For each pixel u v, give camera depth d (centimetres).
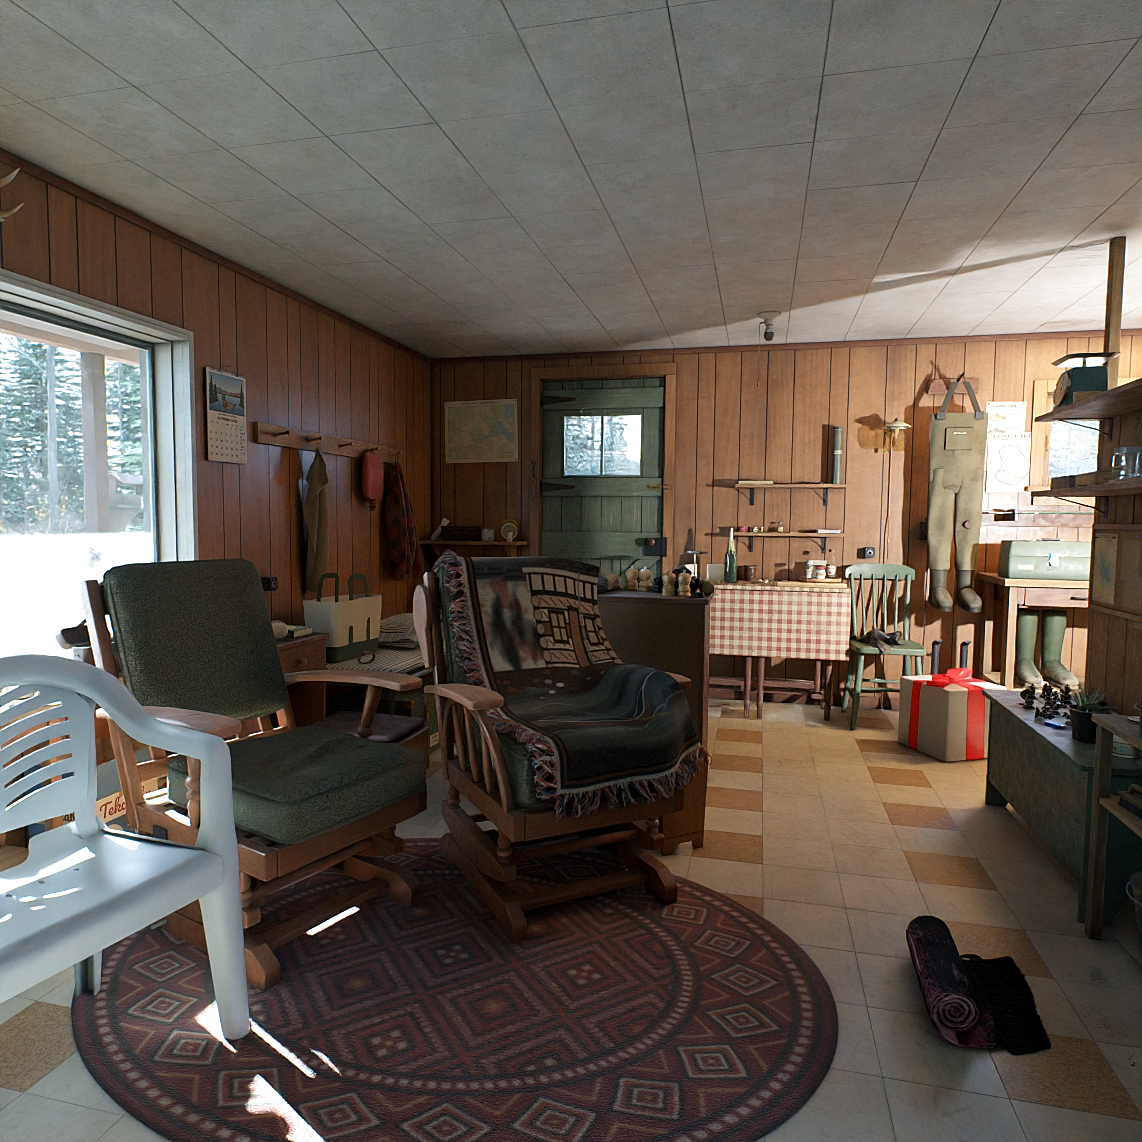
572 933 203.8
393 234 282.9
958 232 275.5
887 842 264.5
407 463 476.0
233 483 319.8
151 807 200.5
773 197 247.1
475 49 170.5
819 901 223.1
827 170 227.8
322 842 186.6
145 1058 155.4
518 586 261.5
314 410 376.0
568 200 251.1
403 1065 154.2
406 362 471.1
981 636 433.6
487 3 155.2
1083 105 190.9
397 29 163.7
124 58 175.1
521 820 194.9
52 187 235.6
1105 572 275.5
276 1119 140.1
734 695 471.5
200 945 190.7
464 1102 144.6
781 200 249.4
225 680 224.8
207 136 210.8
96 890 145.2
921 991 173.4
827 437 449.7
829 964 191.5
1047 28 161.3
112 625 210.2
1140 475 230.6
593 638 269.9
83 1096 145.7
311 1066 153.6
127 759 204.4
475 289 350.1
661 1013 171.2
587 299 364.5
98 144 216.1
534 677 246.8
